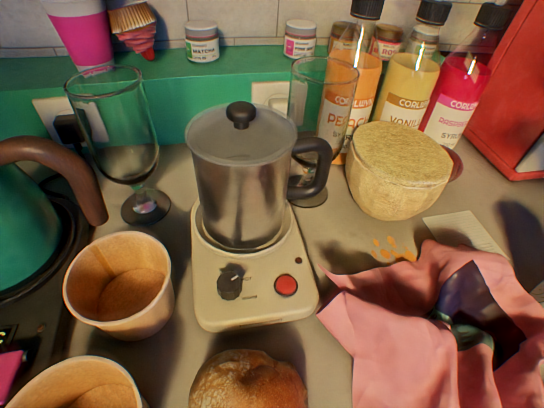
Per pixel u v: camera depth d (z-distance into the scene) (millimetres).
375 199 346
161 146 487
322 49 522
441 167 334
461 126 449
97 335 278
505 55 451
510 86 450
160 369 262
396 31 458
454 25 545
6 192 245
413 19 524
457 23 543
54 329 257
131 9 369
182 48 492
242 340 287
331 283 336
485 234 396
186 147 488
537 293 307
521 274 354
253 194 267
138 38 396
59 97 389
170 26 461
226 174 249
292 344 287
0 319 259
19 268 267
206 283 298
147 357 268
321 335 295
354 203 423
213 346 281
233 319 275
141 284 312
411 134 377
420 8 347
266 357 240
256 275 308
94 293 290
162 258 295
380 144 355
